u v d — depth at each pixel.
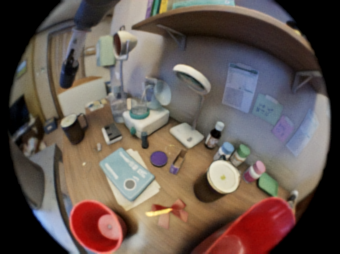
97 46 0.622
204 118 0.394
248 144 0.288
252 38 0.114
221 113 0.333
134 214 0.156
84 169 0.212
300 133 0.108
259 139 0.250
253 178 0.211
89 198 0.150
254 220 0.082
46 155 0.182
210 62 0.283
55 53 0.633
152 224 0.143
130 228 0.123
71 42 0.110
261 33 0.072
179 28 0.217
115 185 0.191
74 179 0.171
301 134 0.104
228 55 0.229
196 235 0.120
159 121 0.394
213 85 0.314
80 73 1.424
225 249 0.062
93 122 0.400
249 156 0.295
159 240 0.108
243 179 0.246
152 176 0.232
